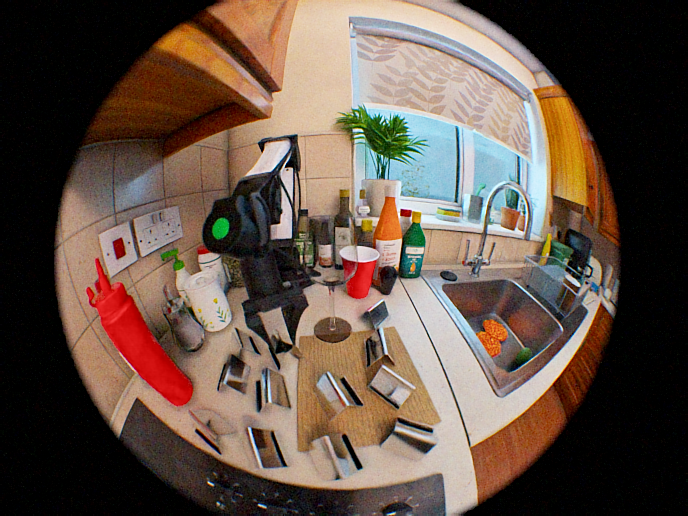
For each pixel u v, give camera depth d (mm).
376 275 485
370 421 164
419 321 353
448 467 66
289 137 344
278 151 308
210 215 161
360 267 393
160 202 250
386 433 144
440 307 390
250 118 210
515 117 366
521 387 124
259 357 267
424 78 404
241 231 161
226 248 158
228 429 122
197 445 79
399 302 424
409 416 162
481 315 540
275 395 179
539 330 273
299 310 219
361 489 66
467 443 91
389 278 422
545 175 400
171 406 116
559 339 145
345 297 453
